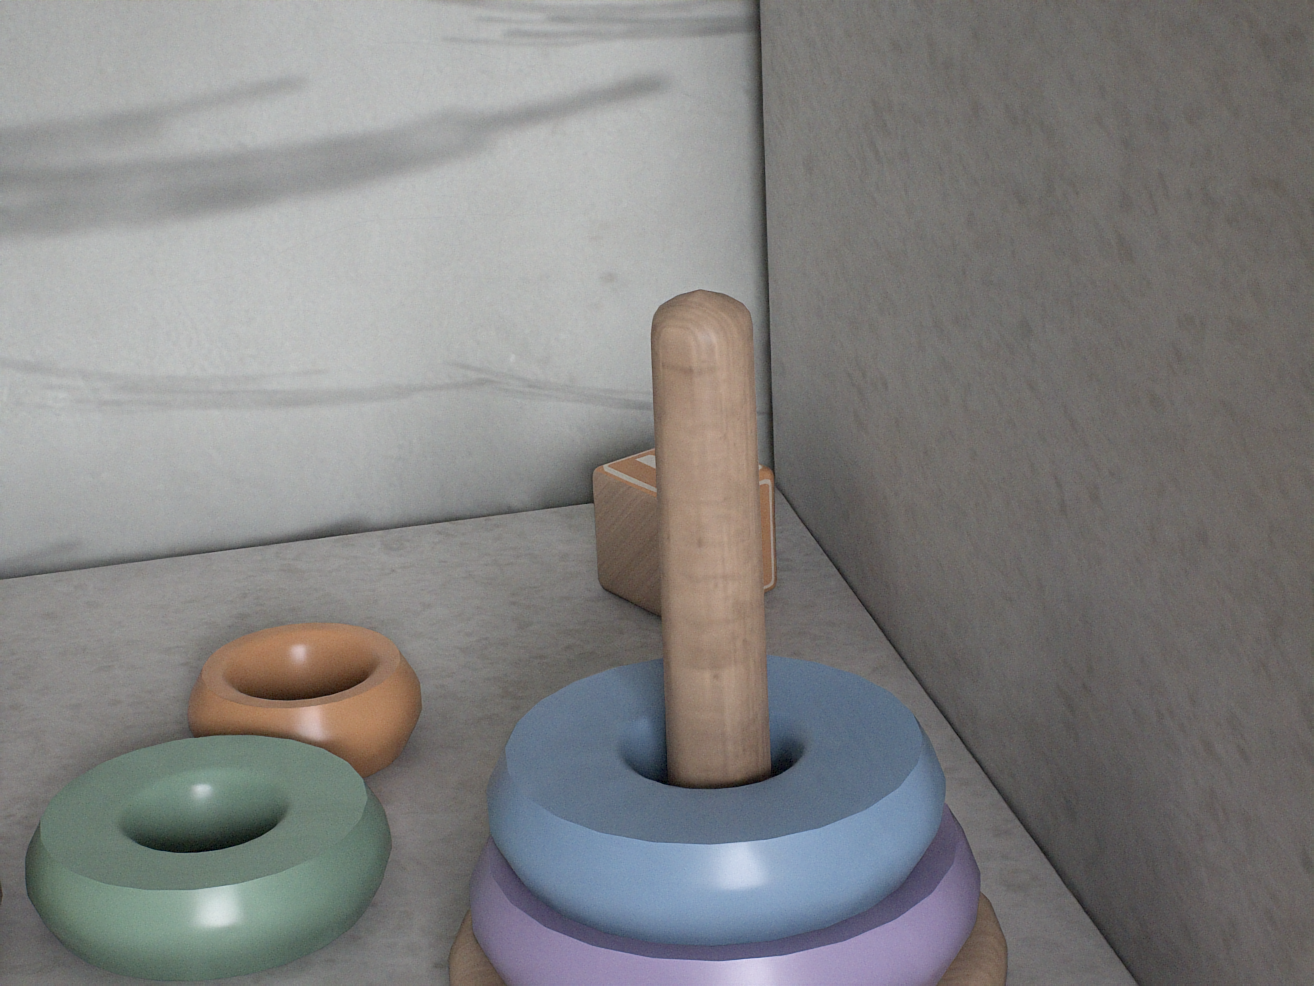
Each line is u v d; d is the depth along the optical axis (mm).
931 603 760
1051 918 666
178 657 808
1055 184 632
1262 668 556
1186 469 580
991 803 715
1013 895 676
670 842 585
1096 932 660
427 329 885
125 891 651
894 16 727
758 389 916
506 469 907
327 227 867
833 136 794
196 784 698
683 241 893
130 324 864
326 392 885
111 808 684
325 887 659
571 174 878
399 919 678
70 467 876
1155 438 594
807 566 845
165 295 864
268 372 879
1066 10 612
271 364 878
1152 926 631
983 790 721
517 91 866
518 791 608
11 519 877
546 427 905
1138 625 617
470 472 904
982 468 705
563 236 884
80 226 851
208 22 839
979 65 670
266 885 653
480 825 716
